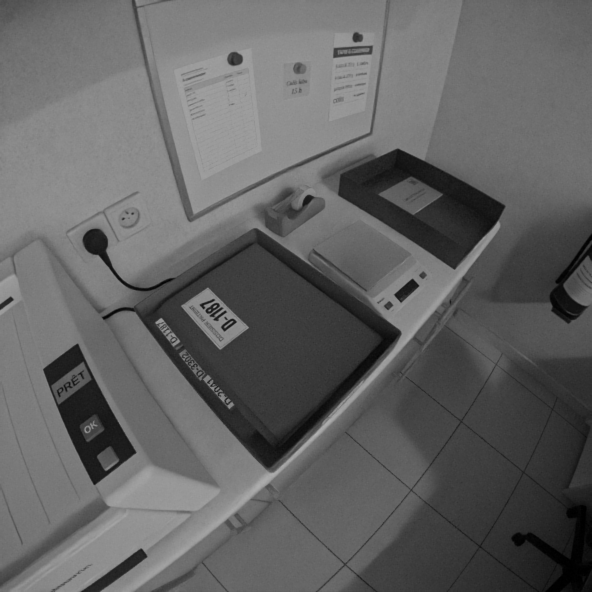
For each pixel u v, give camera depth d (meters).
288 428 0.414
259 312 0.532
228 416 0.446
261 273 0.586
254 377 0.461
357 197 0.738
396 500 1.095
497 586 0.832
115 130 0.388
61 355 0.242
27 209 0.353
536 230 1.035
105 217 0.453
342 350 0.489
